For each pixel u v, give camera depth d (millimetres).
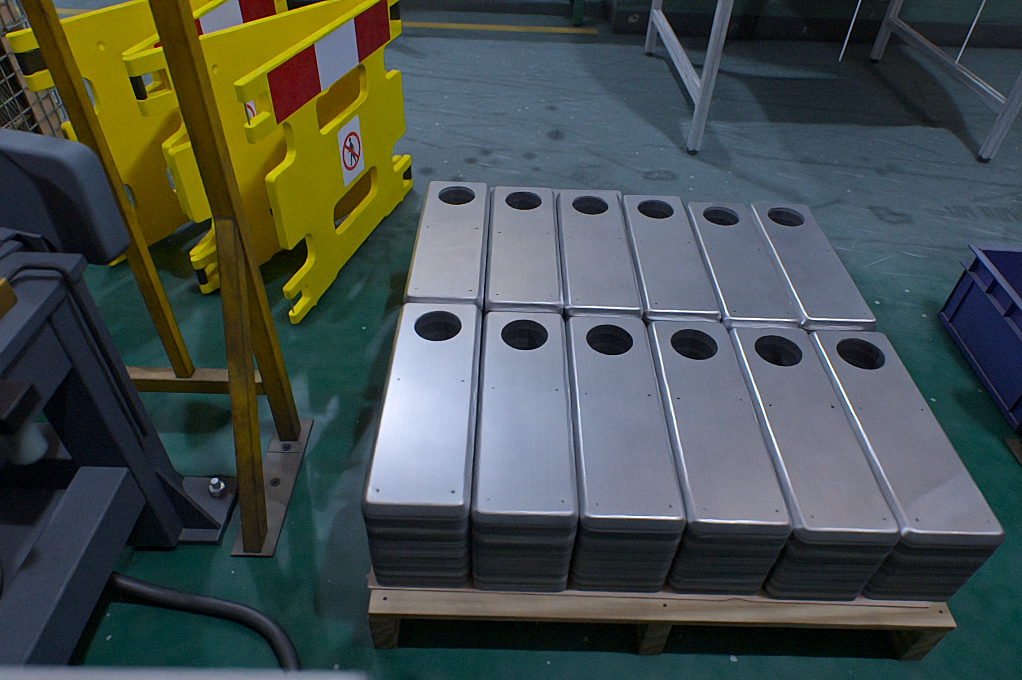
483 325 1326
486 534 1019
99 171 932
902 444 1150
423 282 1389
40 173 911
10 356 836
